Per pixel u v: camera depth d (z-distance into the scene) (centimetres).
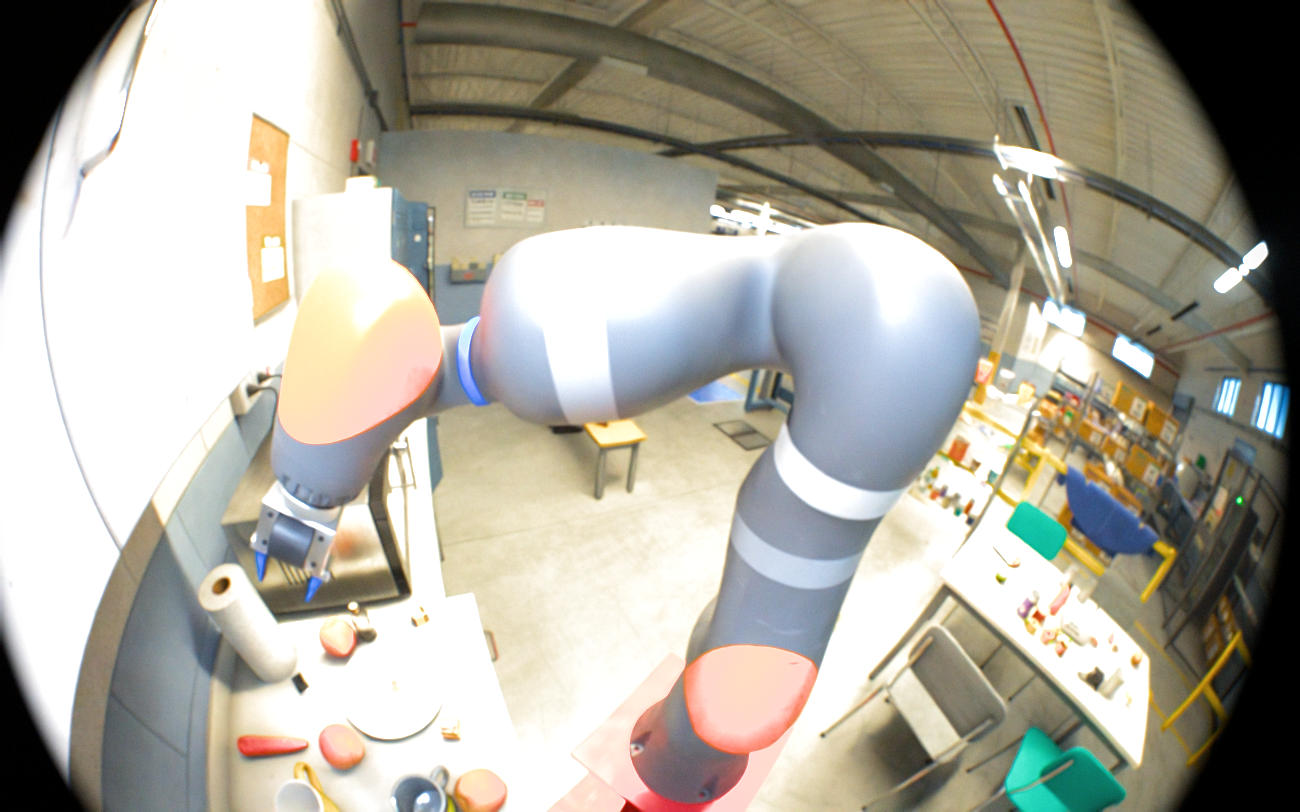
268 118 61.5
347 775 39.1
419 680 59.1
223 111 17.2
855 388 19.9
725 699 34.3
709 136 834.2
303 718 44.4
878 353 18.2
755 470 33.2
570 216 416.4
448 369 34.8
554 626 173.6
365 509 66.3
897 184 453.2
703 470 310.5
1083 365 779.2
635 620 182.6
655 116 731.1
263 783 29.9
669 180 443.6
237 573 44.0
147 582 28.1
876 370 18.5
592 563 212.9
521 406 24.7
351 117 157.9
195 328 23.4
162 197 13.0
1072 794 31.4
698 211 482.6
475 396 34.7
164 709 20.6
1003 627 94.4
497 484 263.4
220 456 62.0
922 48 210.2
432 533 100.6
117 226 8.2
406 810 35.4
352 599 73.1
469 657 66.5
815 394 22.9
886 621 186.2
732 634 34.8
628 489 271.3
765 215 1141.0
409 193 323.5
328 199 107.6
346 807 34.1
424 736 50.3
